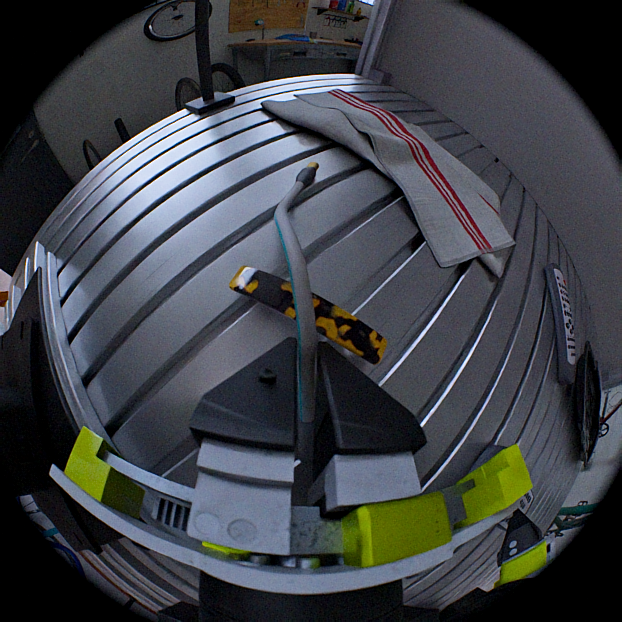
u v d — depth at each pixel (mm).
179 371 121
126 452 99
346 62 1400
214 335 141
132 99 655
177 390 118
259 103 215
